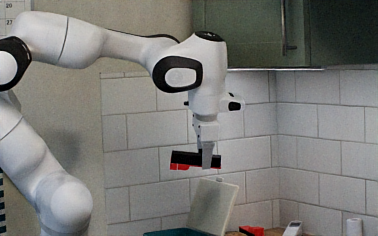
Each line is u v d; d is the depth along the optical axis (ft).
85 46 6.030
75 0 7.580
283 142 8.728
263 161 8.713
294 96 8.526
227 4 7.658
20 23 5.929
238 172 8.555
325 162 8.193
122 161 7.867
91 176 7.741
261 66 7.649
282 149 8.750
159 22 8.040
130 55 6.557
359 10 7.051
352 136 7.844
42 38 5.931
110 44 6.438
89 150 7.719
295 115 8.534
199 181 8.065
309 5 6.767
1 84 5.729
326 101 8.121
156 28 8.026
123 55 6.535
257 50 7.288
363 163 7.741
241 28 7.505
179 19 8.153
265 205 8.752
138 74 7.915
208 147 6.567
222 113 8.423
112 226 7.841
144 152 7.984
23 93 7.363
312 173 8.369
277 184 8.822
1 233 7.007
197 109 6.473
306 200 8.474
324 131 8.175
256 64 7.314
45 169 6.271
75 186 5.944
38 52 5.967
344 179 7.976
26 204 7.420
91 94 7.705
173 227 8.185
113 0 7.778
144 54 6.570
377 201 7.613
